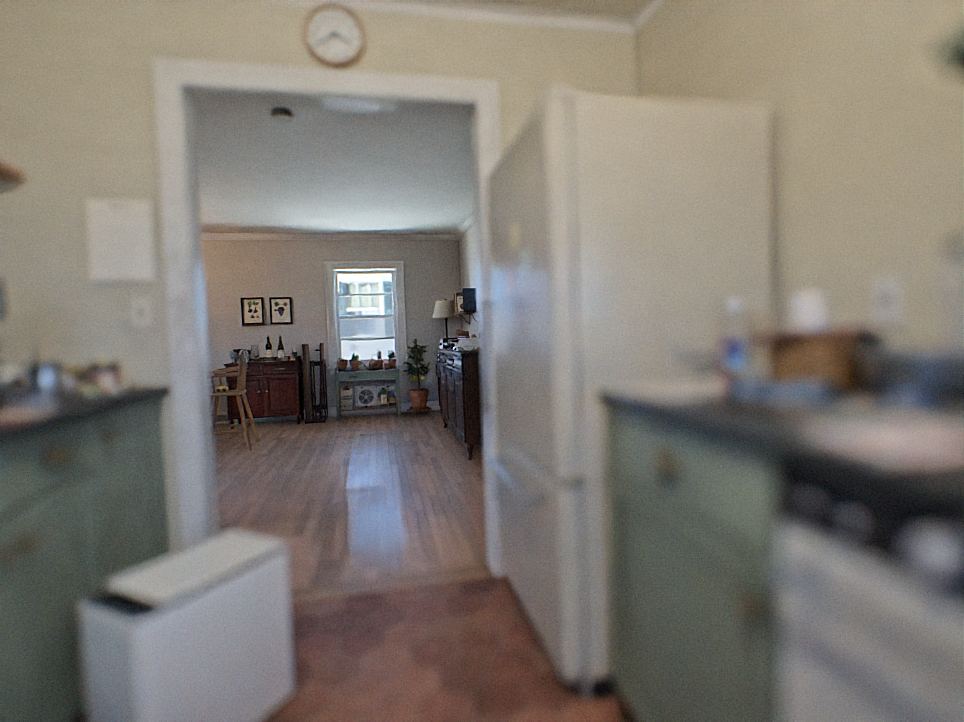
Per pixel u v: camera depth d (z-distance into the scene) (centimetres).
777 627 81.3
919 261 117.0
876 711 65.1
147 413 185.7
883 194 124.5
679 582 108.5
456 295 650.5
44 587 126.6
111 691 122.5
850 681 68.6
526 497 154.9
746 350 134.3
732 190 151.2
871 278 128.4
